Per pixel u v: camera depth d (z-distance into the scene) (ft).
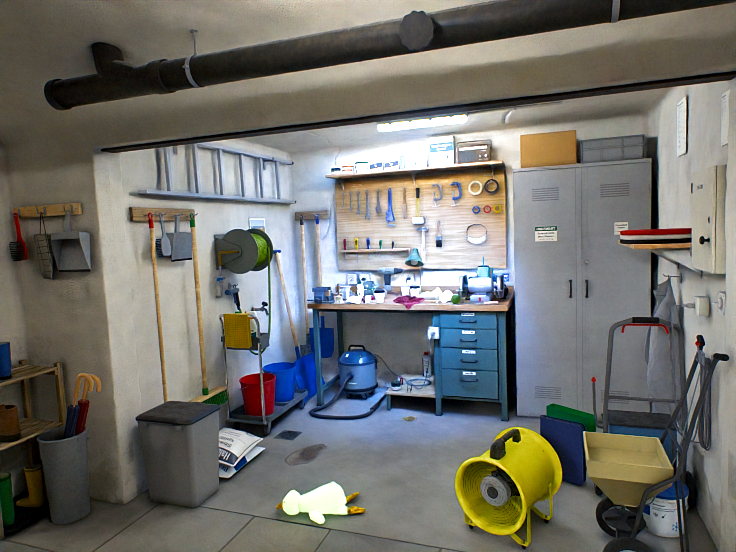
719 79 6.049
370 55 5.528
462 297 13.059
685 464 8.409
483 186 13.942
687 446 6.496
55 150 9.197
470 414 13.159
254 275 14.055
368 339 15.665
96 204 9.002
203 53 6.788
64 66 7.261
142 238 10.241
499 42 6.136
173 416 9.237
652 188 12.094
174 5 5.768
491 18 4.980
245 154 13.327
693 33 5.669
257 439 11.244
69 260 9.179
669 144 10.284
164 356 10.790
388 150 14.876
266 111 7.678
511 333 14.078
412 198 14.639
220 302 12.627
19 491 9.842
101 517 9.046
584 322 12.122
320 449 11.447
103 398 9.388
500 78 6.504
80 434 8.947
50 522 8.957
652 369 9.518
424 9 5.746
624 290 11.765
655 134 11.710
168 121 8.246
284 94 7.415
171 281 10.998
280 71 5.930
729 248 6.251
